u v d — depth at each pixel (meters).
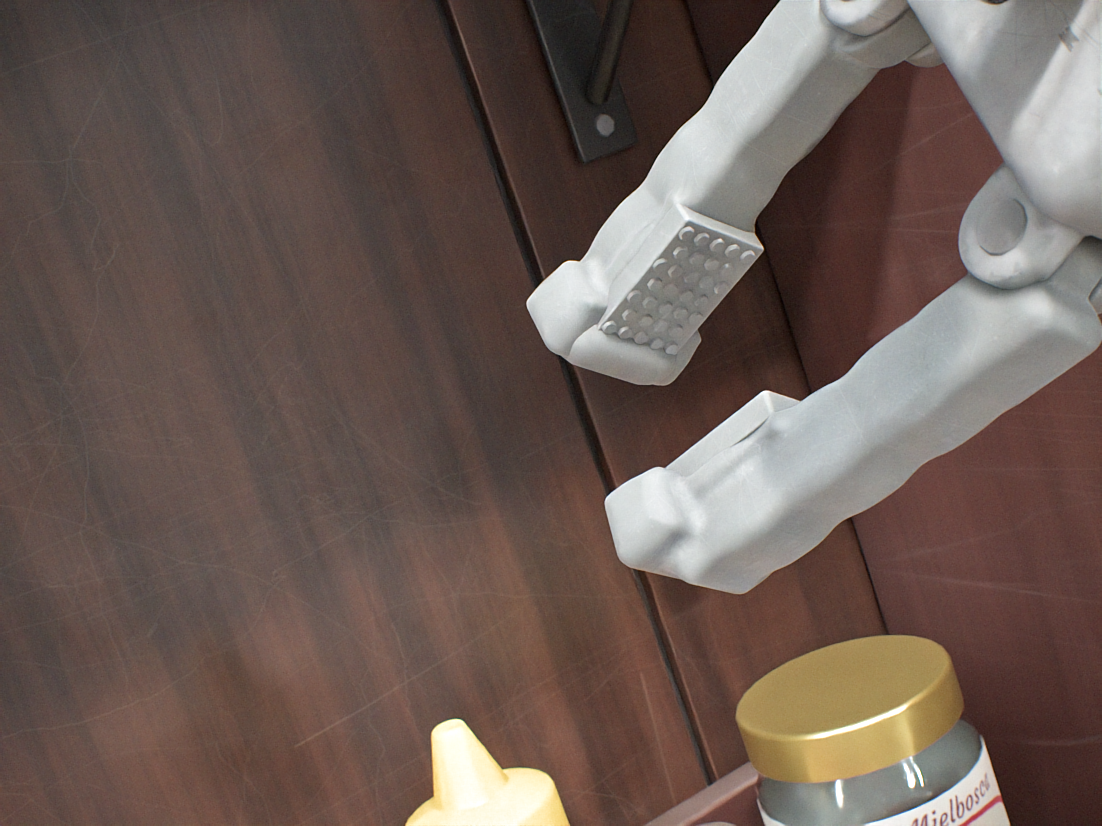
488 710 0.648
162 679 0.591
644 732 0.679
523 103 0.649
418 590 0.634
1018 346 0.305
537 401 0.655
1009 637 0.668
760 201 0.376
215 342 0.597
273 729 0.610
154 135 0.586
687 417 0.685
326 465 0.617
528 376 0.653
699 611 0.690
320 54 0.612
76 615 0.578
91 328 0.578
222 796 0.602
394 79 0.625
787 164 0.372
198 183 0.593
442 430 0.637
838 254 0.662
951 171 0.600
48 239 0.571
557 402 0.659
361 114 0.620
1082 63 0.286
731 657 0.697
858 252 0.653
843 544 0.722
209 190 0.595
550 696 0.660
